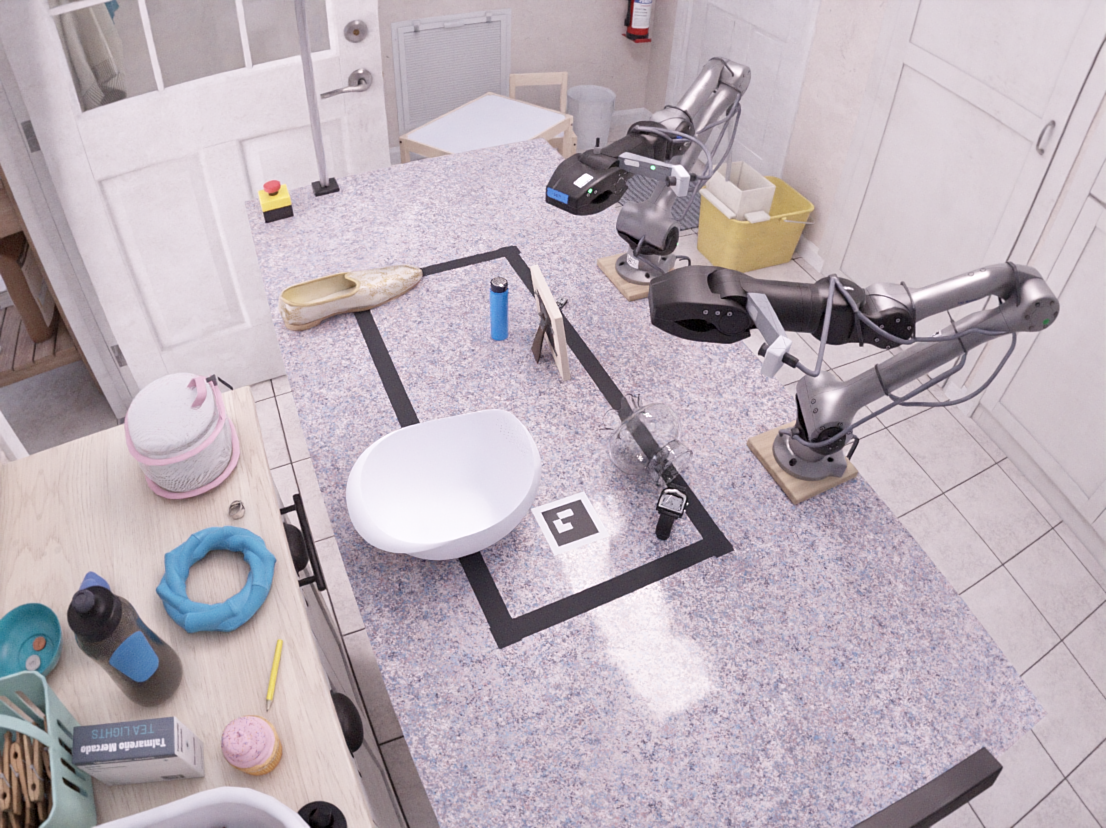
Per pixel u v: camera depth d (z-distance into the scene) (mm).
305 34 1347
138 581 809
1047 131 1667
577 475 1092
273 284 1386
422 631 909
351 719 897
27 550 821
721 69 1273
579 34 3226
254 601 777
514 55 3178
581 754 808
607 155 1088
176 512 882
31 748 596
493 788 776
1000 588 1856
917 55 1998
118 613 609
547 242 1507
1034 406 2029
